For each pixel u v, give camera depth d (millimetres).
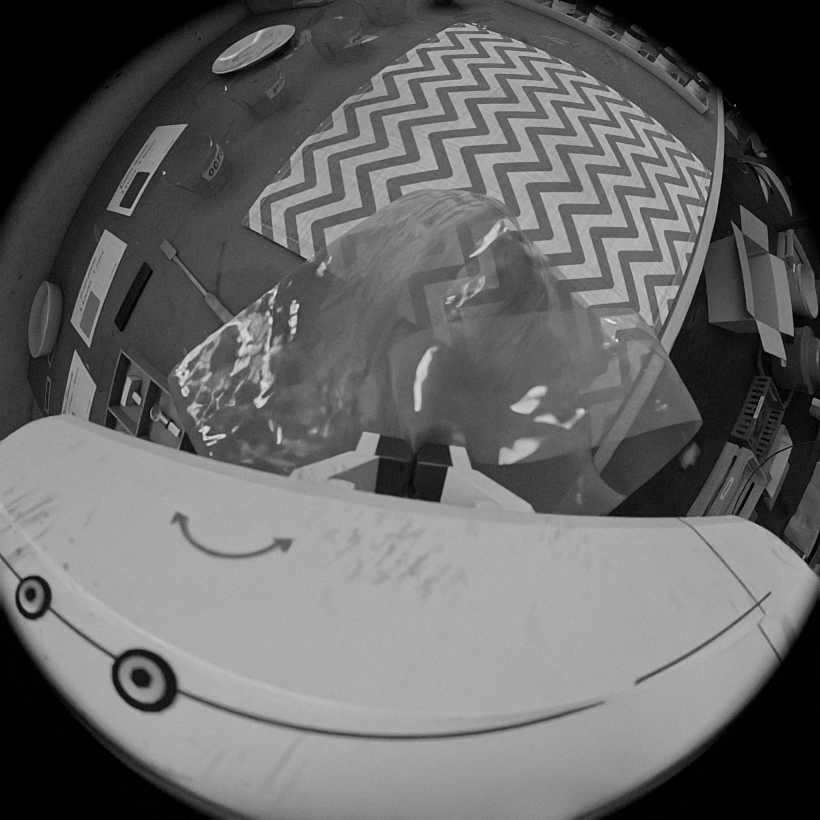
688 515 974
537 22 126
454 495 85
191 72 160
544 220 168
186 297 198
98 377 216
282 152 177
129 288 197
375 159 171
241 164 180
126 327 206
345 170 173
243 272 192
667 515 997
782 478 877
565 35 127
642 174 152
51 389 229
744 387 887
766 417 876
